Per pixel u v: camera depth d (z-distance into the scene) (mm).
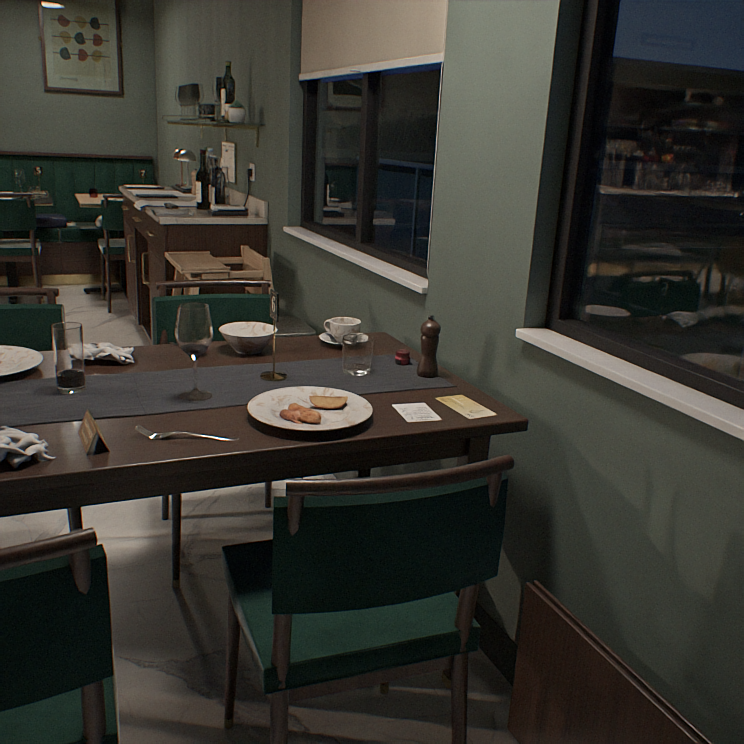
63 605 992
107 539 2566
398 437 1594
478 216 1970
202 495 2905
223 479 1541
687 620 1405
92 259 6412
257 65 3741
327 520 1181
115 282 6578
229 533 2645
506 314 1883
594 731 1511
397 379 1945
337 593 1223
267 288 2605
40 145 6495
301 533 1180
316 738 1773
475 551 1305
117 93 6583
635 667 1544
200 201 3949
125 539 2572
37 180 6504
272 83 3535
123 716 1808
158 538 2589
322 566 1201
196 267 3215
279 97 3452
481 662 2061
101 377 1839
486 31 1875
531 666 1701
